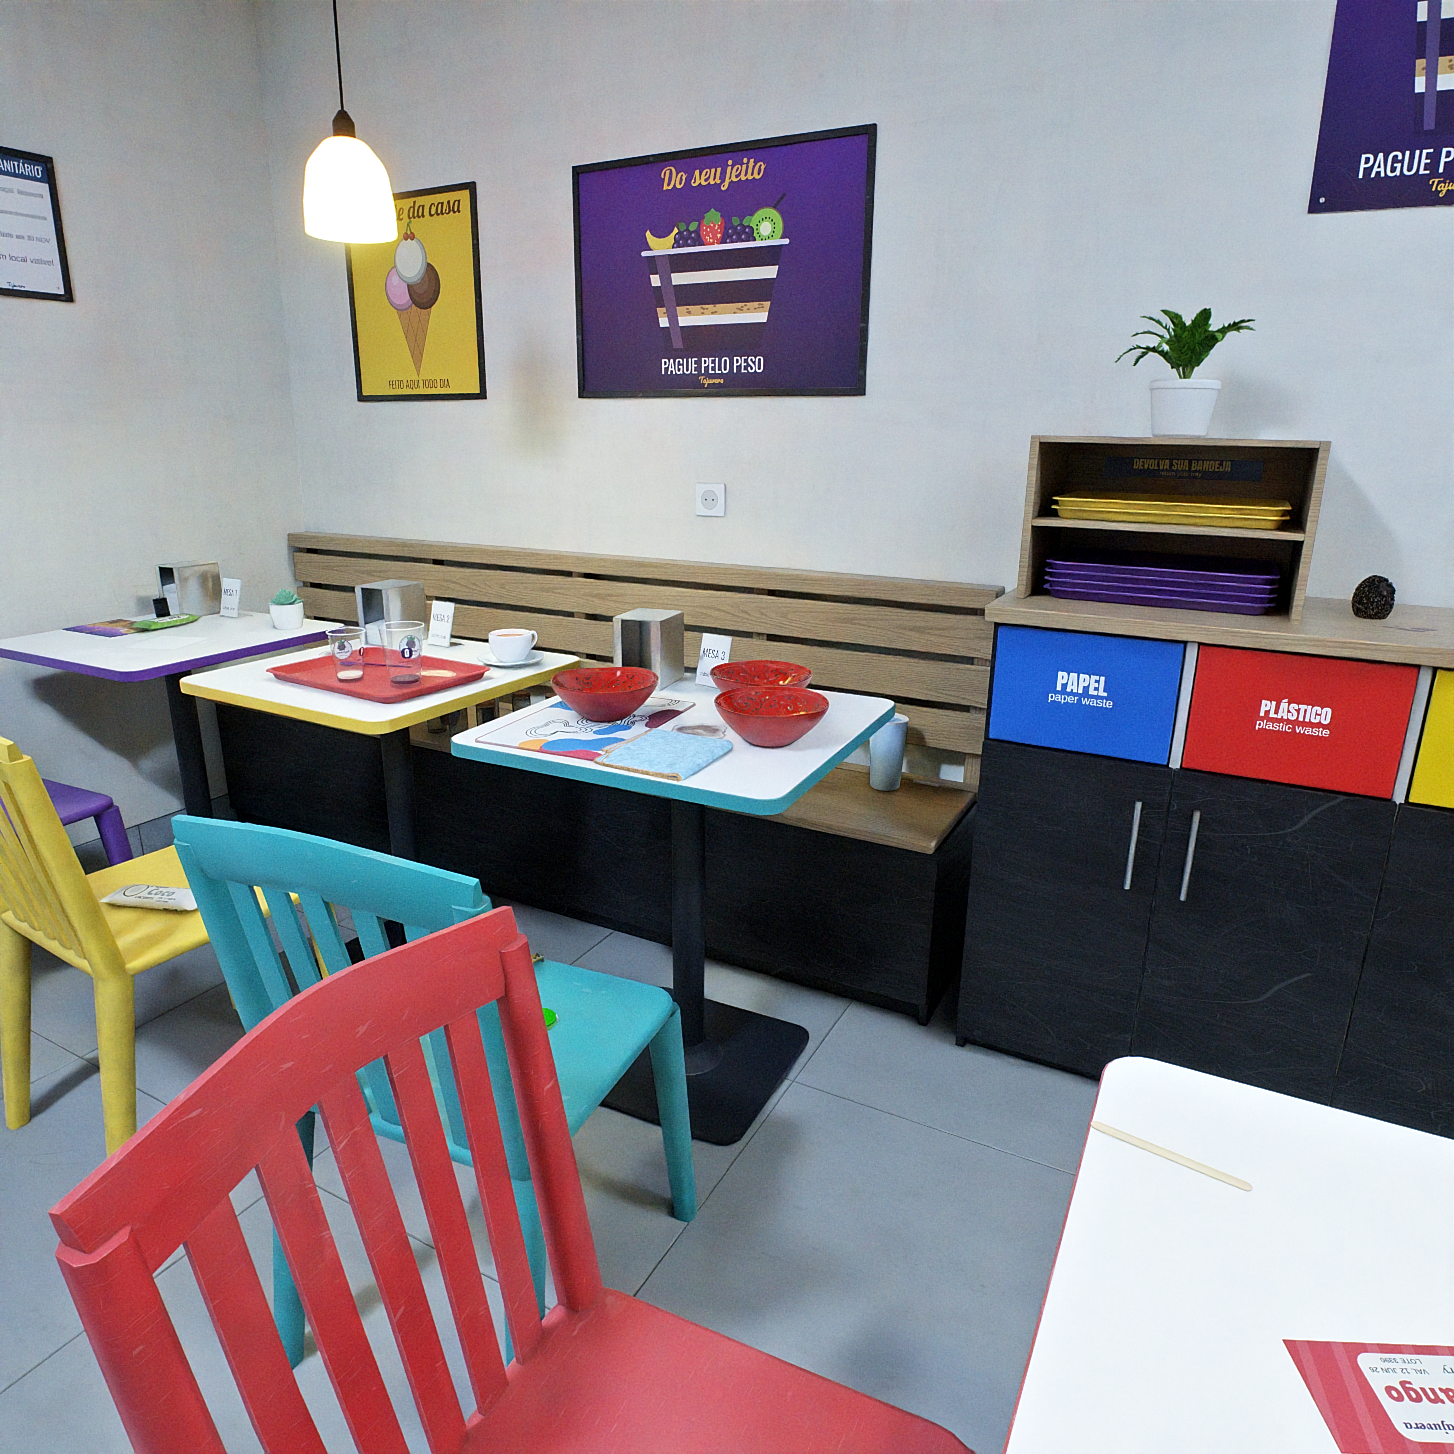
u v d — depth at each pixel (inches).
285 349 121.42
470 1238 32.30
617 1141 69.08
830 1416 32.36
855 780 90.60
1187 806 66.28
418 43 101.34
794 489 93.86
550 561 105.31
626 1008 55.78
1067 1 73.13
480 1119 33.02
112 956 58.31
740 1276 57.93
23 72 91.30
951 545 87.99
